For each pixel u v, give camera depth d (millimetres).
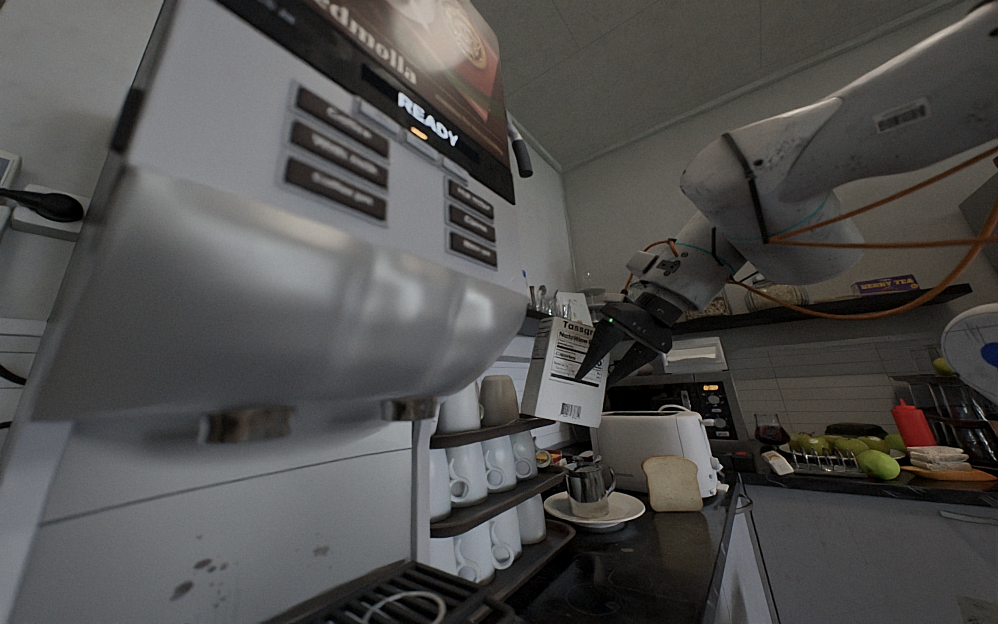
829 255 363
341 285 169
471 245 279
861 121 270
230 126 159
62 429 172
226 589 239
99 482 201
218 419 179
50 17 519
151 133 133
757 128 322
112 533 202
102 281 130
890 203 1279
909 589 710
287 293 150
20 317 432
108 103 548
